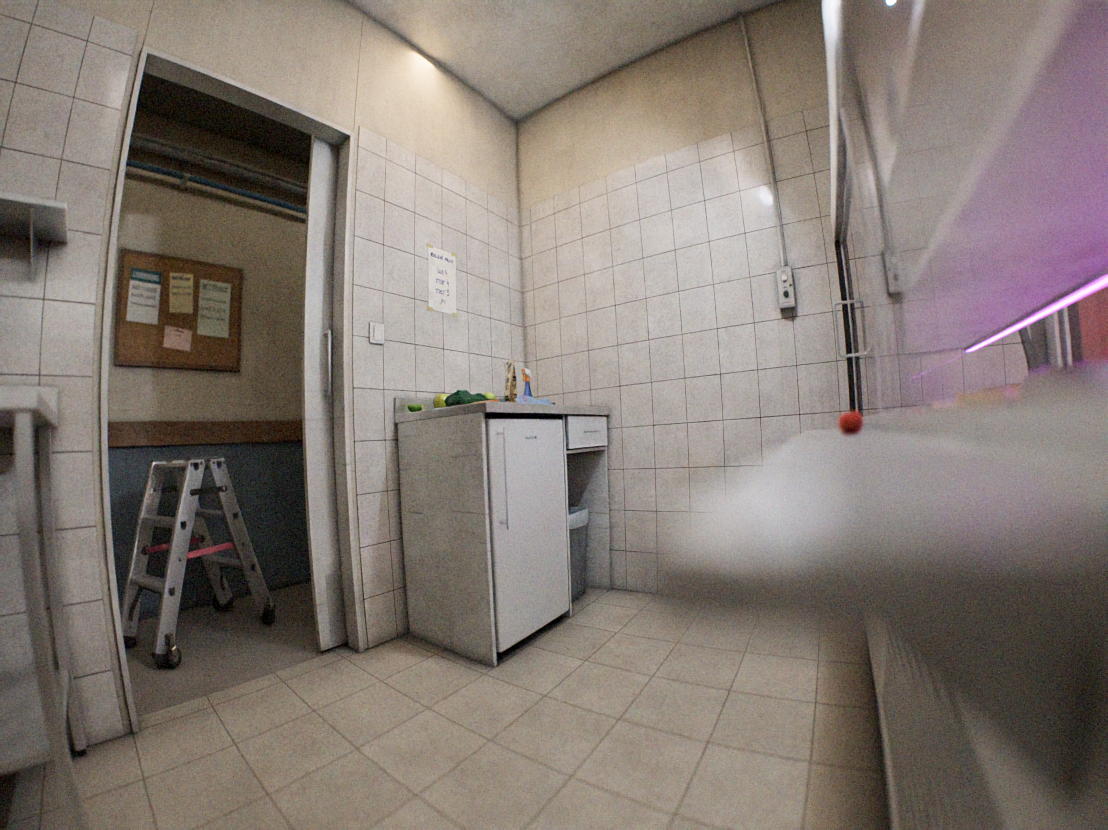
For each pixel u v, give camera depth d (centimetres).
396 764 112.2
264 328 270.3
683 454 231.8
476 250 260.3
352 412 189.7
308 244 183.2
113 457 189.7
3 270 80.5
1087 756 13.8
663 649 174.9
